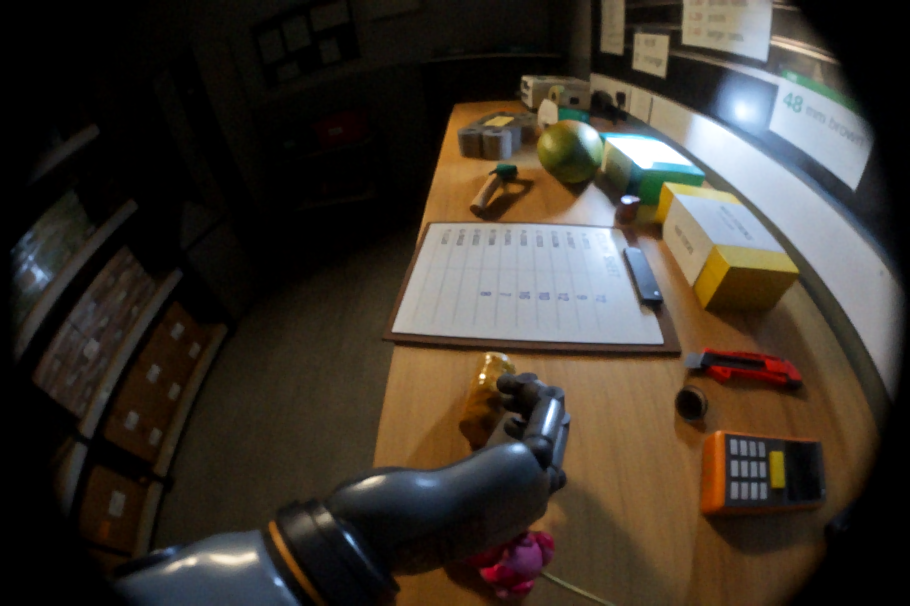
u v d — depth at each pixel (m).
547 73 1.723
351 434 1.127
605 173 0.551
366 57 1.671
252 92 1.758
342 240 2.133
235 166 1.846
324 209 2.565
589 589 0.138
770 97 0.246
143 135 1.776
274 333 1.560
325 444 1.099
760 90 0.262
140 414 0.856
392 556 0.090
